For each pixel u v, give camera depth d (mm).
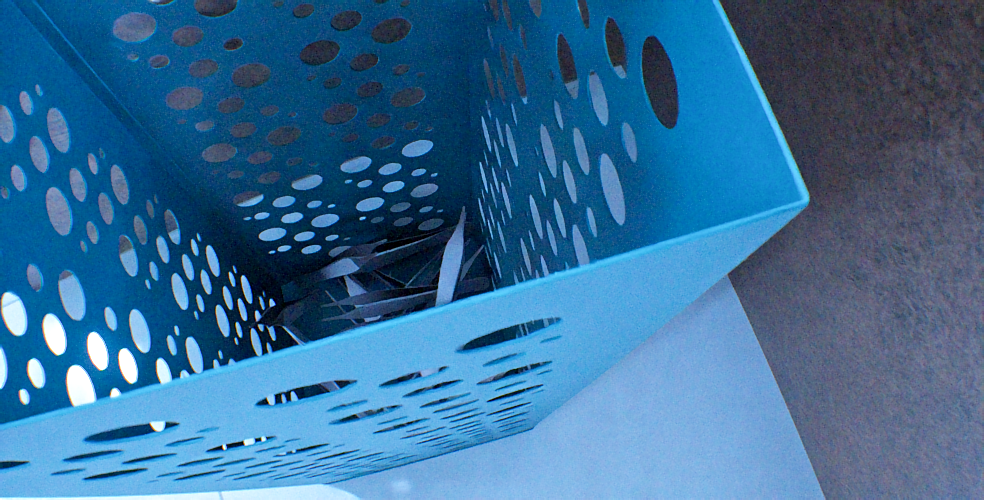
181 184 423
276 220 504
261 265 561
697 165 145
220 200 456
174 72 333
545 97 254
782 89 424
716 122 131
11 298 606
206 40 321
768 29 412
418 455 493
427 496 560
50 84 278
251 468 259
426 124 450
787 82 416
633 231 197
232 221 486
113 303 297
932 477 389
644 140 171
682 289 144
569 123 232
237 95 367
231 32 322
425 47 380
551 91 243
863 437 465
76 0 267
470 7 352
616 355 227
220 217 474
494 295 103
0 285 211
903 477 424
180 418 124
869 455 463
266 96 376
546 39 231
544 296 111
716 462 567
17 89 248
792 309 515
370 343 108
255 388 116
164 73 331
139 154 369
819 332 485
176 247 393
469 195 559
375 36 499
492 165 417
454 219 591
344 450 284
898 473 429
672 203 164
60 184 272
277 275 587
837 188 405
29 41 264
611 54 650
